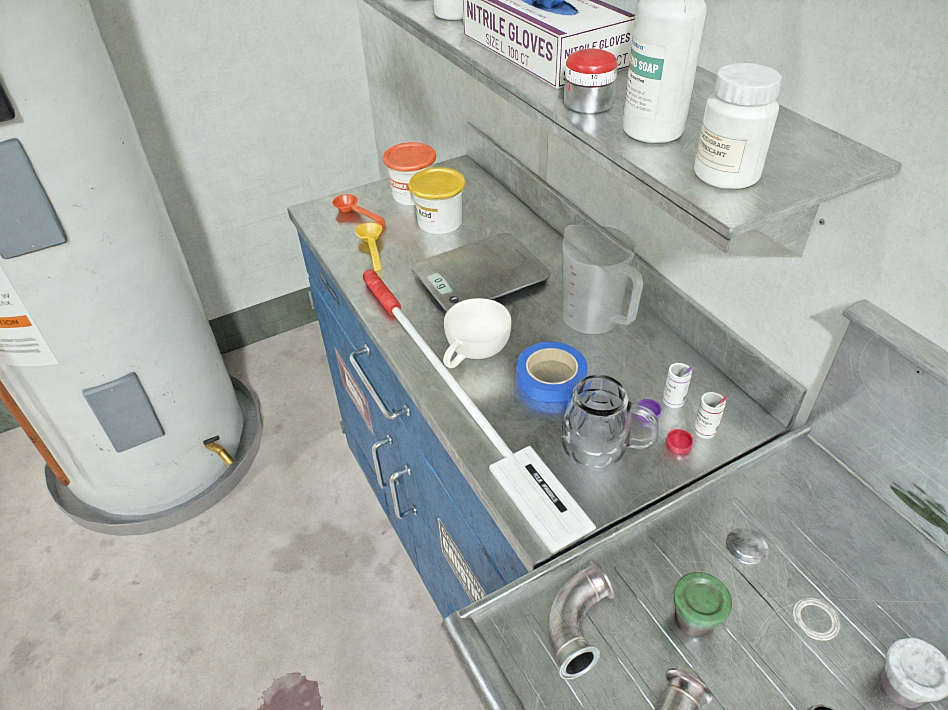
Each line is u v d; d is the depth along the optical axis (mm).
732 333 1088
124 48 1798
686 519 919
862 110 781
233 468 2129
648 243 1211
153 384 1747
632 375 1141
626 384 1127
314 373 2421
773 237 865
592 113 865
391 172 1500
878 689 758
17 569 1904
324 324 1699
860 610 822
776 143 798
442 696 1632
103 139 1426
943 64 690
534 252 1396
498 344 1134
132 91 1866
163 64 1864
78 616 1801
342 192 1586
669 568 869
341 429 2234
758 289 1020
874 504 927
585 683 772
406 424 1292
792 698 752
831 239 878
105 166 1444
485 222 1479
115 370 1656
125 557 1922
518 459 1007
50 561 1919
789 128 824
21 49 1227
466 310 1203
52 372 1600
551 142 1369
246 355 2498
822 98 820
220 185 2136
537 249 1403
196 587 1851
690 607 778
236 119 2043
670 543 895
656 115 779
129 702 1642
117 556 1925
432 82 1754
